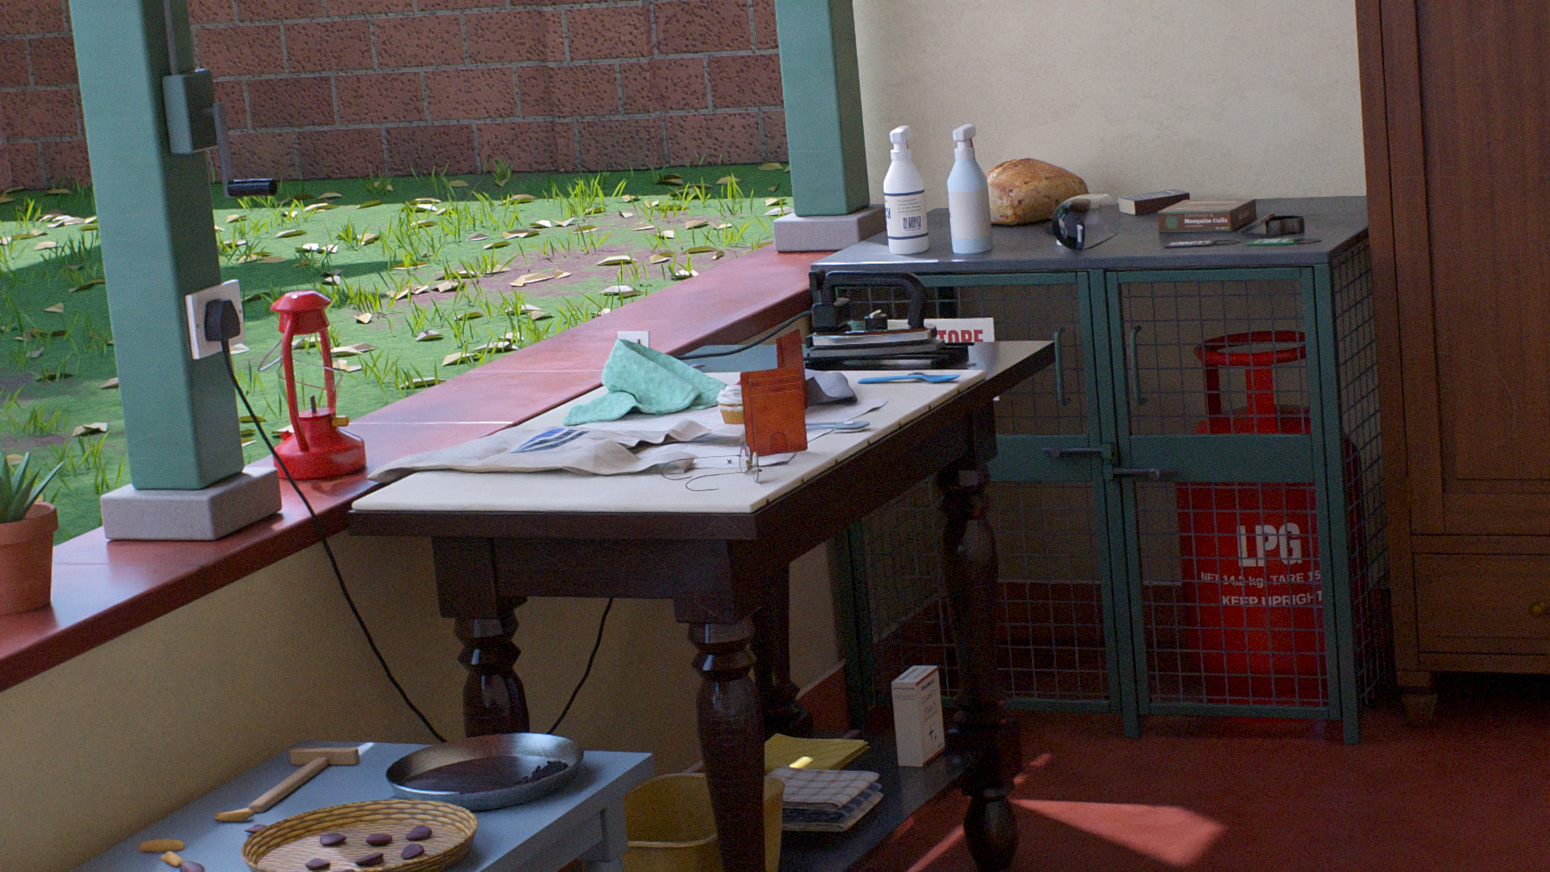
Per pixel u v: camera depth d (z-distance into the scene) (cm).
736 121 1416.6
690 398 509.7
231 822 433.5
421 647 504.3
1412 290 589.0
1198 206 619.2
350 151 1489.4
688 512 452.4
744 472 457.0
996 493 616.8
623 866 445.4
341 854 415.4
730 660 464.2
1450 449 593.2
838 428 486.2
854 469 476.3
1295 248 589.0
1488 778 575.3
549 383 553.9
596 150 1436.0
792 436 475.7
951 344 541.4
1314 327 586.8
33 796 422.7
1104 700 617.0
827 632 632.0
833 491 470.0
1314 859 544.6
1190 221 615.1
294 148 1499.9
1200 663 619.7
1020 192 638.3
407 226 1287.5
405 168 1480.8
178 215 462.6
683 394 510.8
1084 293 601.4
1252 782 584.5
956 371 522.1
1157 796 581.9
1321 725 611.9
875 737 557.9
